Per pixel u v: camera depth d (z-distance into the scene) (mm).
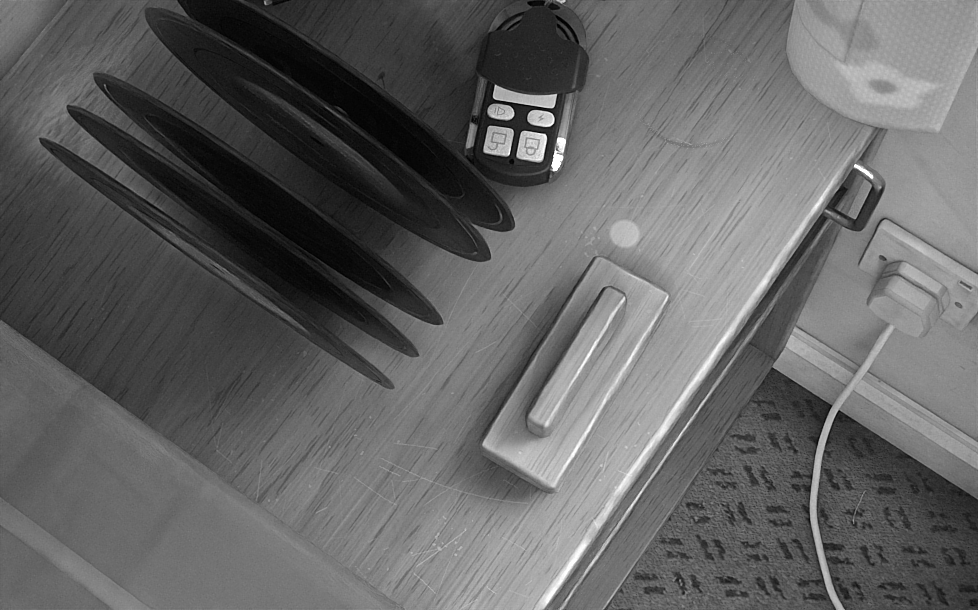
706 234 791
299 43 649
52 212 809
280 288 793
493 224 740
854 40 612
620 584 1319
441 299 788
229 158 647
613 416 768
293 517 761
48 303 796
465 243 715
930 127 659
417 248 796
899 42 599
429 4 832
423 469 765
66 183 813
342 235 641
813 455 1488
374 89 638
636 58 819
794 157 800
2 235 807
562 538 753
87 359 787
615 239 792
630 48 820
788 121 806
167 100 823
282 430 773
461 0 832
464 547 754
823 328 1400
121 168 814
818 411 1499
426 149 680
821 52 637
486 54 801
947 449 1413
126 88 653
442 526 757
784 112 807
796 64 667
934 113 647
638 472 763
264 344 785
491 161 788
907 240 1142
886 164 1082
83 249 803
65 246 804
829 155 800
